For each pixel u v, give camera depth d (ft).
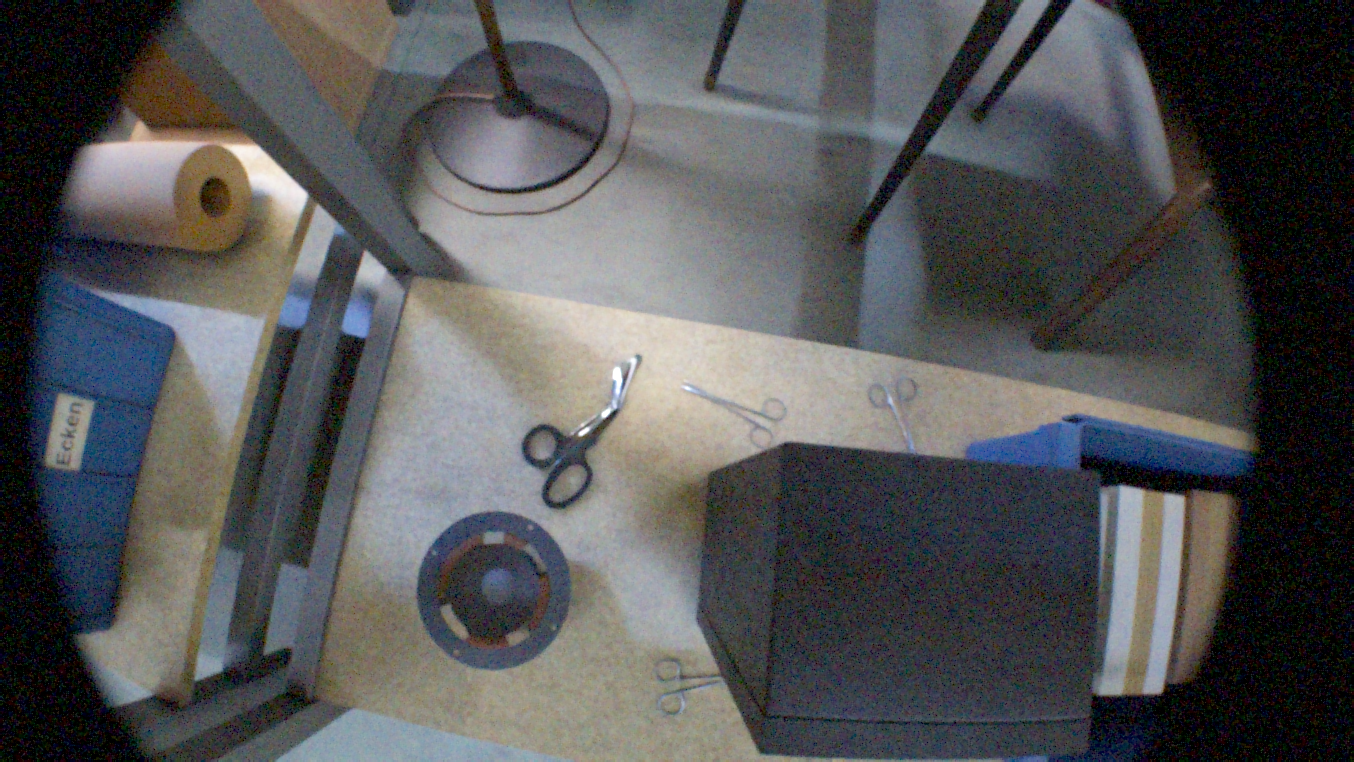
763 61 2.694
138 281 1.590
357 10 2.348
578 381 1.900
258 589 1.726
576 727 1.686
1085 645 0.811
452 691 1.704
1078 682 0.800
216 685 1.575
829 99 2.653
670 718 1.693
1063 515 0.852
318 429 2.325
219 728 1.329
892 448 1.860
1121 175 2.604
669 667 1.724
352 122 2.550
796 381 1.903
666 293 2.449
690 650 1.734
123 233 1.413
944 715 0.794
